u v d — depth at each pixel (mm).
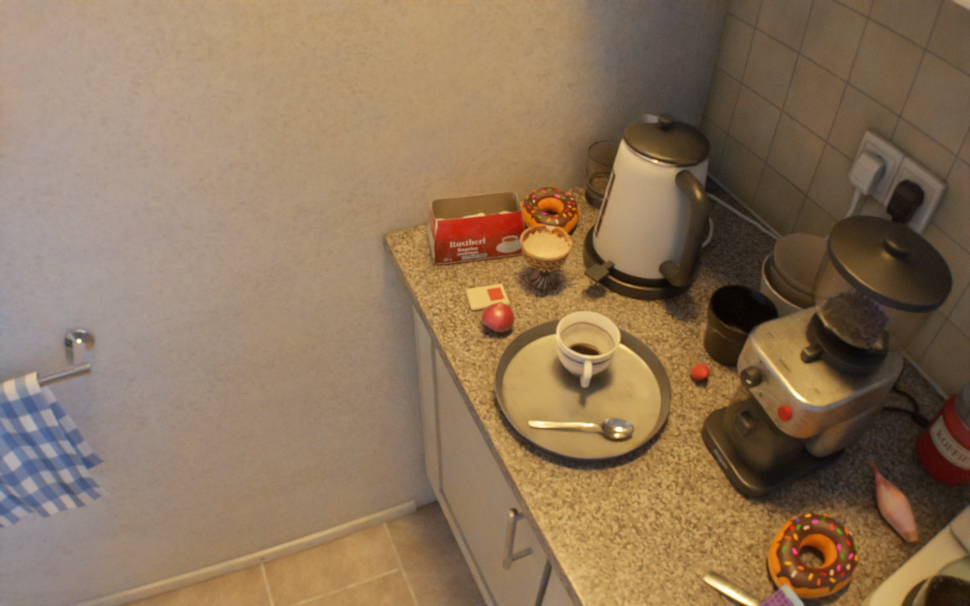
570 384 814
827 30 836
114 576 1329
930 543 603
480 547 1244
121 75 699
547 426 761
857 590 608
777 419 623
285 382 1153
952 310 764
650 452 745
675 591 619
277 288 1009
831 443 676
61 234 788
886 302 521
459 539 1396
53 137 705
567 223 1012
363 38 805
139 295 905
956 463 666
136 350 965
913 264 545
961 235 726
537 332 863
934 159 736
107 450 1072
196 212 862
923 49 702
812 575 589
